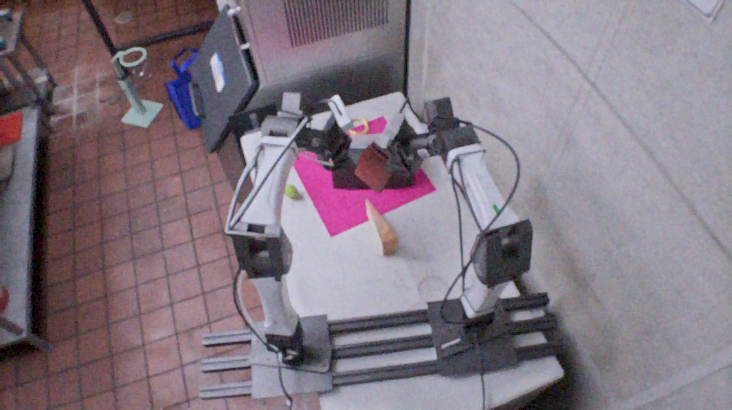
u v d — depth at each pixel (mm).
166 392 1968
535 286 1371
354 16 1541
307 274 1321
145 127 2849
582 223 1048
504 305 1223
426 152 1018
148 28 3429
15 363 2034
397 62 1772
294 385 1116
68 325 2141
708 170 676
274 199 850
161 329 2129
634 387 1025
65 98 3031
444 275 1309
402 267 1326
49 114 2951
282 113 975
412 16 1619
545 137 1085
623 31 754
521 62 1080
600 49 821
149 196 2554
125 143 2780
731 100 602
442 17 1398
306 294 1287
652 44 704
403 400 1126
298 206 1449
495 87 1235
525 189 1254
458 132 916
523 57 1065
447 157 918
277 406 1934
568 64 921
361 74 1756
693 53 637
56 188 2604
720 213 676
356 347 1177
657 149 766
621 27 755
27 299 1991
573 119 964
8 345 1891
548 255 1242
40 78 2907
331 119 1019
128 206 2520
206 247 2368
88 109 2960
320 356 1145
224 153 1820
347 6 1502
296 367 1131
